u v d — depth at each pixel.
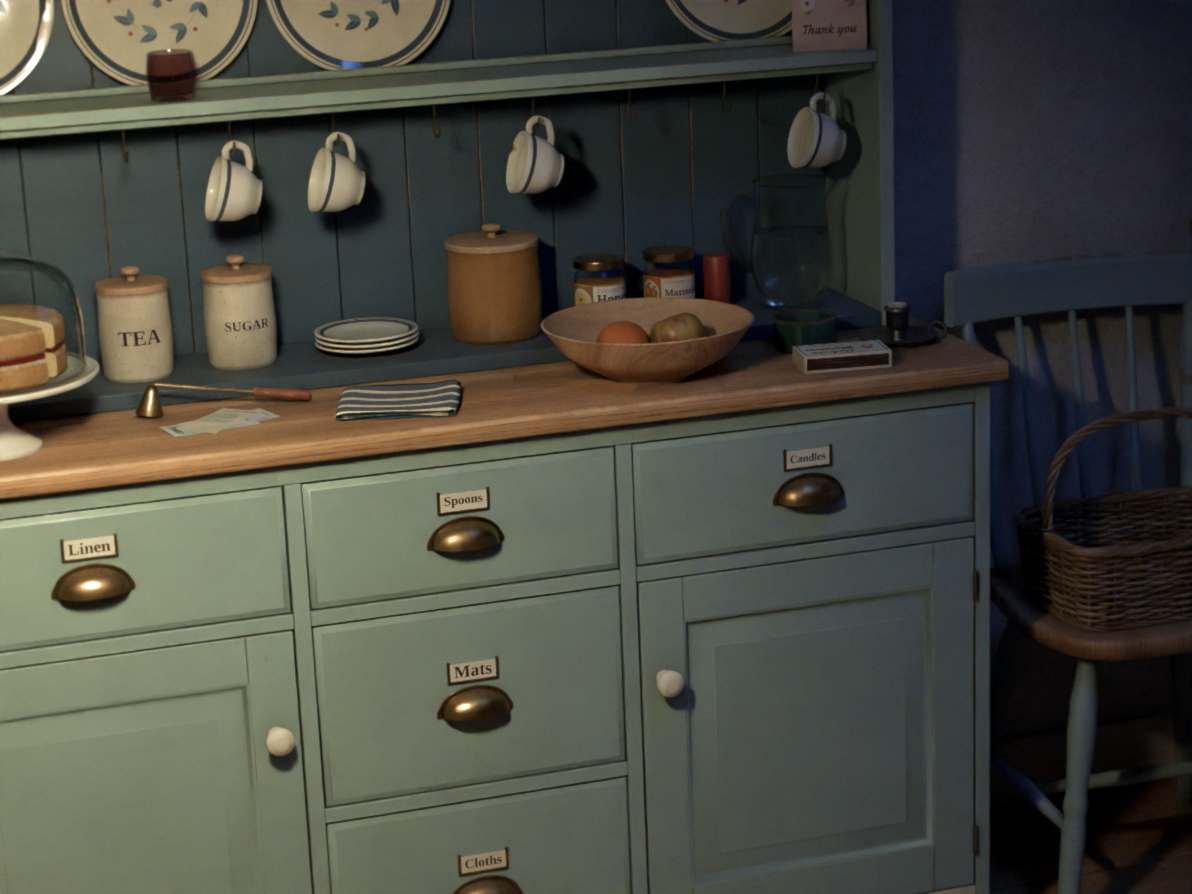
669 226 3.760
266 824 3.310
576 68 3.501
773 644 3.472
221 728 3.263
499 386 3.424
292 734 3.259
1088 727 3.671
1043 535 3.695
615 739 3.432
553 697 3.389
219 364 3.485
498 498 3.298
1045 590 3.739
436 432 3.229
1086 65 3.914
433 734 3.350
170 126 3.505
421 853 3.386
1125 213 3.997
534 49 3.634
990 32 3.853
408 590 3.291
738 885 3.544
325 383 3.451
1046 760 4.178
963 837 3.636
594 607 3.376
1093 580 3.624
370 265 3.638
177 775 3.259
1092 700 3.671
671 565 3.395
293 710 3.283
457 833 3.395
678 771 3.473
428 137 3.618
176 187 3.528
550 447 3.303
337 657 3.284
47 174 3.471
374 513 3.252
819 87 3.778
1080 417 3.948
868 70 3.619
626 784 3.466
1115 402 4.076
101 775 3.228
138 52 3.439
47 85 3.442
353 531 3.249
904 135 3.852
